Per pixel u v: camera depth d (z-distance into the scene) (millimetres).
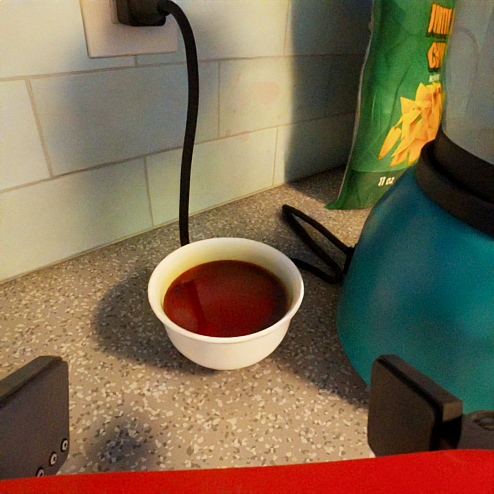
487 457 51
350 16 402
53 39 224
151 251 330
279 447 202
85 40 237
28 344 233
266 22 332
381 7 308
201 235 359
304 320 285
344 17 397
